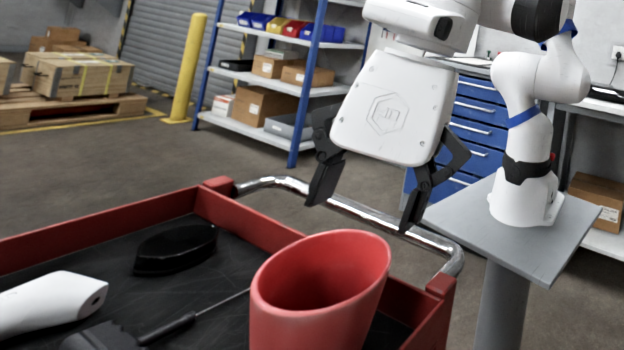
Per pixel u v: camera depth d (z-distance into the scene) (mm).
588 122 2088
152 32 3525
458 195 812
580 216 804
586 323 1340
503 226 712
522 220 722
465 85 1684
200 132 2528
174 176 1902
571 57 771
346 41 2721
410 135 307
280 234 414
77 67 2382
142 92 3202
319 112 329
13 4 3820
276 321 241
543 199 745
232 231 441
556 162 2048
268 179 527
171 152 2164
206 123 2712
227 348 298
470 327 1239
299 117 2211
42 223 1410
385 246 330
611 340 1279
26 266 345
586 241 1542
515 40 2297
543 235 702
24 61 2519
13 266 337
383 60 324
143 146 2184
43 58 2446
